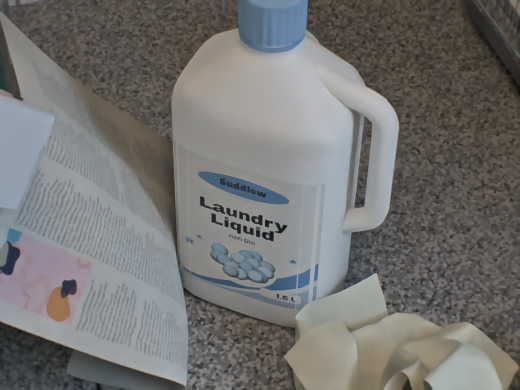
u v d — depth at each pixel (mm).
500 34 1103
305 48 785
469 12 1161
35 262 776
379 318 917
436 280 952
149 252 847
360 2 1201
